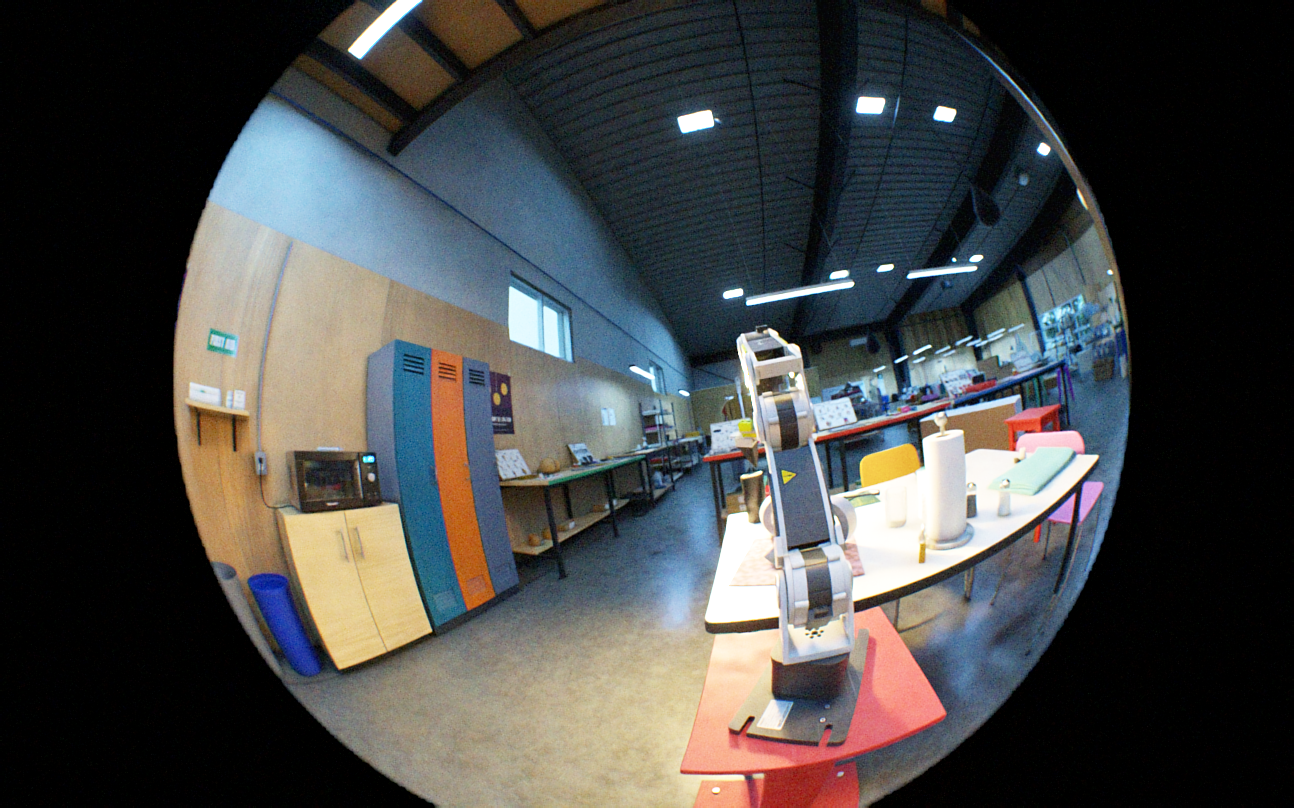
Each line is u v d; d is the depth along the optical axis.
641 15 2.585
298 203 0.898
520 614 1.578
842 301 12.104
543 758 0.452
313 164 0.917
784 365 0.387
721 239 8.365
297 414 0.994
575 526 3.214
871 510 0.781
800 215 7.317
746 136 5.062
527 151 3.948
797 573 0.252
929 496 0.472
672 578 2.078
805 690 0.195
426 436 1.569
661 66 3.549
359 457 1.094
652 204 6.890
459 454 1.800
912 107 3.420
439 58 1.034
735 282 10.537
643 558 2.590
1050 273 4.881
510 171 3.496
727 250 8.857
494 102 3.045
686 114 4.512
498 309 3.126
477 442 1.988
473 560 1.632
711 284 10.506
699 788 0.328
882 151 4.824
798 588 0.240
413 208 1.983
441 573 1.358
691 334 14.219
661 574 2.181
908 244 8.068
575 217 5.501
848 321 14.082
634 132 4.908
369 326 1.596
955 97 2.562
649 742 0.569
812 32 2.545
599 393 5.264
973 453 0.852
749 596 0.520
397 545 1.154
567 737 0.582
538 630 1.395
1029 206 4.292
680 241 8.360
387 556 1.068
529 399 3.412
